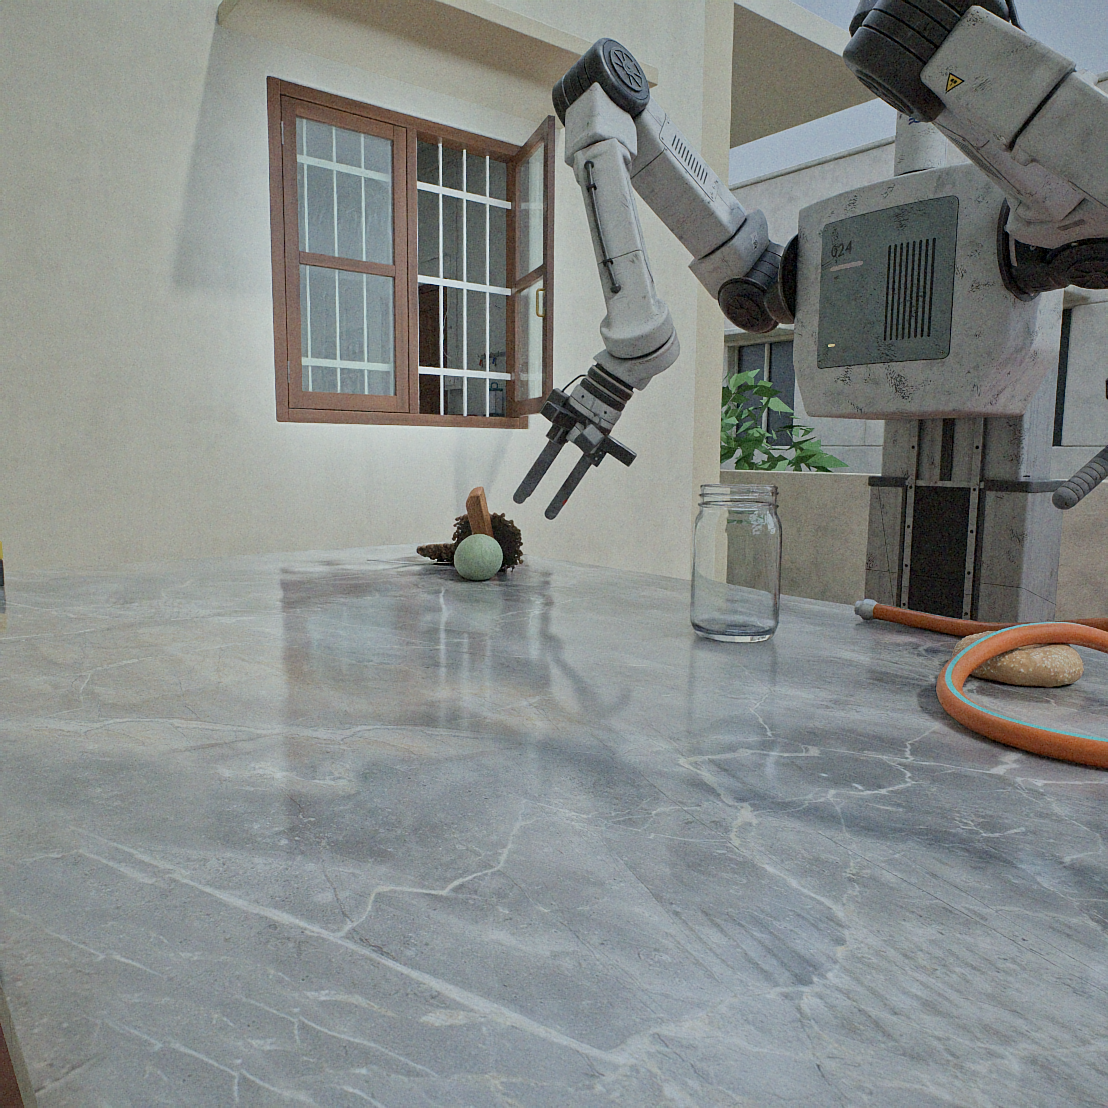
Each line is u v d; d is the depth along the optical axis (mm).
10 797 404
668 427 4012
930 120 767
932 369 1071
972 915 308
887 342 1107
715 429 4215
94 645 718
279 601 934
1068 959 282
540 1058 234
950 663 581
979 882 332
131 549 2631
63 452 2493
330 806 398
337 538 3046
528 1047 238
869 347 1127
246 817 385
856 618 867
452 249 5626
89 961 276
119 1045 237
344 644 730
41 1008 252
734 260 1263
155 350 2618
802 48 4457
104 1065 229
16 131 2347
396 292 3109
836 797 414
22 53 2338
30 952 280
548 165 2955
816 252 1197
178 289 2642
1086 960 281
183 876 331
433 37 2704
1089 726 526
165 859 345
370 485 3104
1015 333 1034
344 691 588
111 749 470
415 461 3208
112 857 346
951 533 1261
